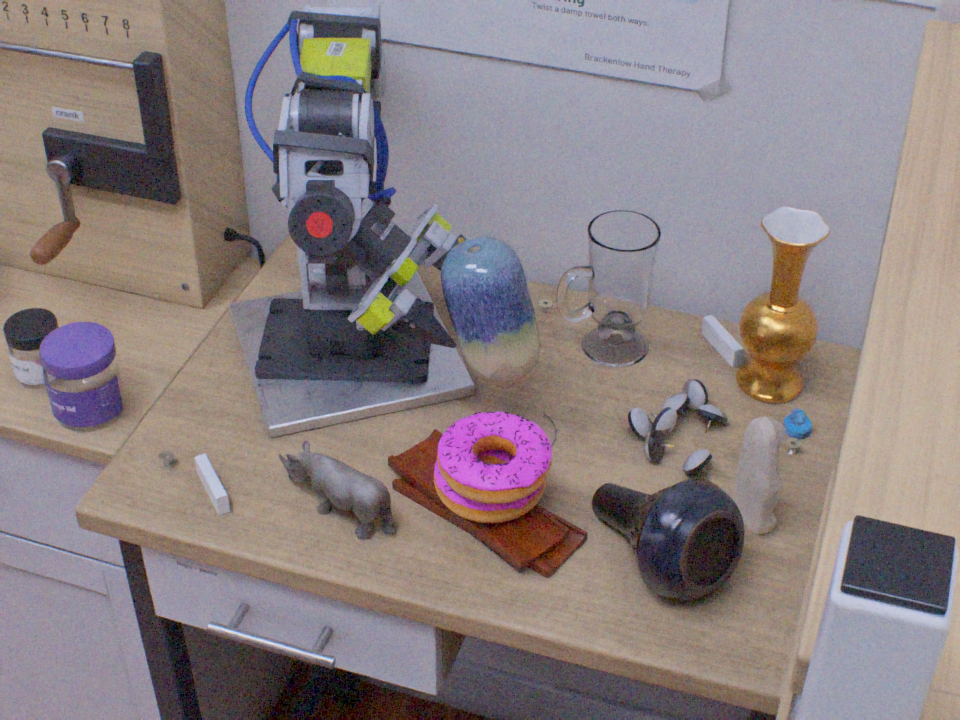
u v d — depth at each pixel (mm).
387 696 2227
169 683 1548
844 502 451
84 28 1487
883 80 1375
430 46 1517
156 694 1571
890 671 350
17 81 1563
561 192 1580
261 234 1764
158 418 1459
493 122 1554
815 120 1425
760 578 1290
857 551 349
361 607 1323
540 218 1611
